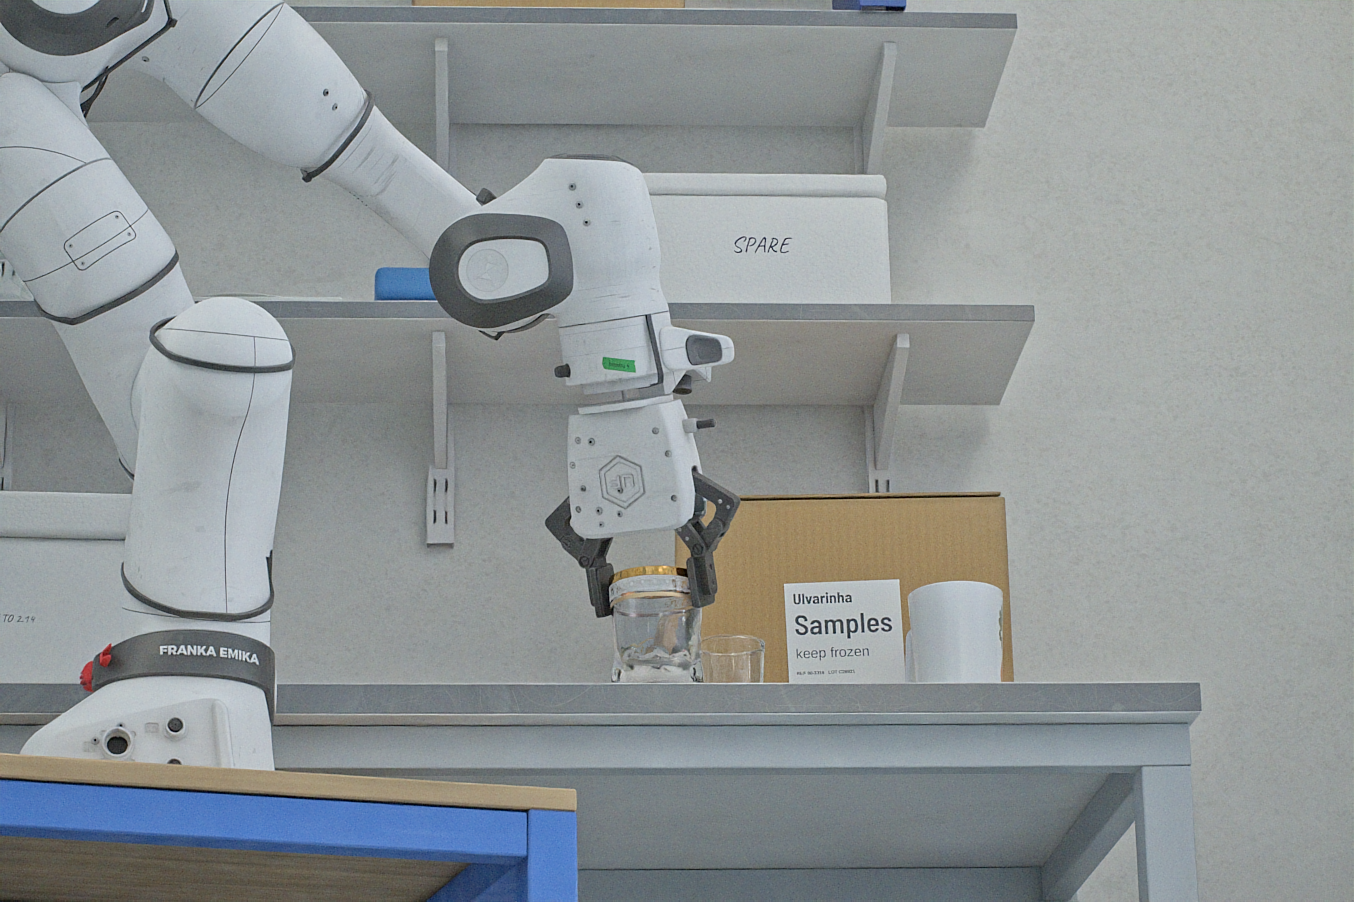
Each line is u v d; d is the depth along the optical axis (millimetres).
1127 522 3246
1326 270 3346
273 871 2433
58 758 2165
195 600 2396
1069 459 3264
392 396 3209
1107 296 3324
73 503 2708
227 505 2416
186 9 2538
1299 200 3370
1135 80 3405
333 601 3178
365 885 2483
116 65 2541
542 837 2250
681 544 2879
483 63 3201
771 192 3102
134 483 2434
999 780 2758
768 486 3239
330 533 3200
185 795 2185
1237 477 3267
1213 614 3219
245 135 2565
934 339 3087
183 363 2381
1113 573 3228
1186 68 3413
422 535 3205
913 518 2886
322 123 2578
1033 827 2927
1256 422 3288
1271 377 3304
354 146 2635
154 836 2174
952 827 2921
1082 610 3214
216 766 2345
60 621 2674
